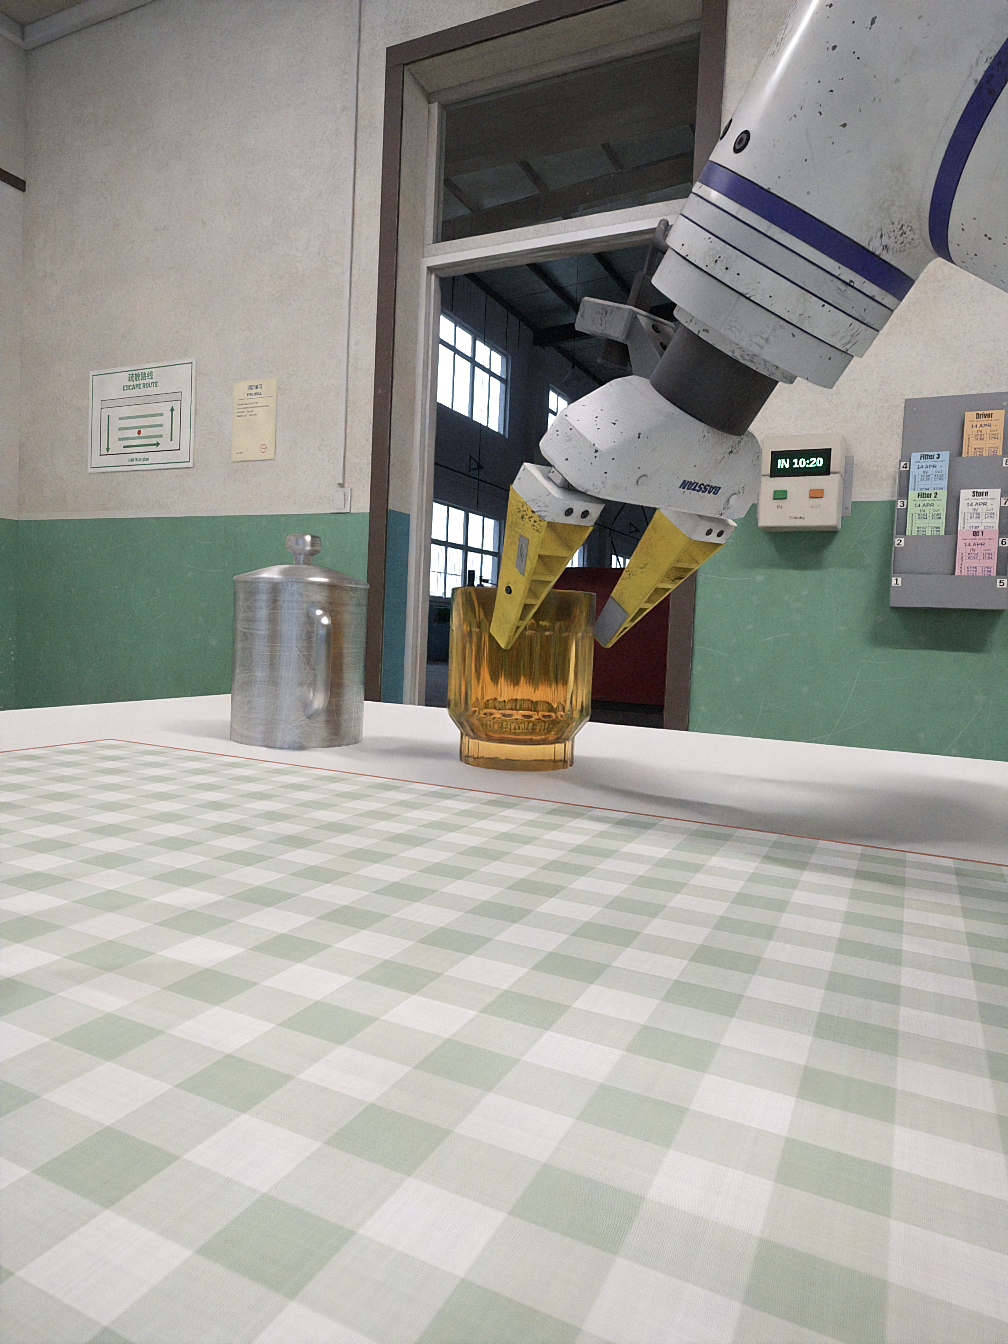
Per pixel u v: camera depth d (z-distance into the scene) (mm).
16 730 532
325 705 487
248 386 3141
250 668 511
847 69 292
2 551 3684
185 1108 134
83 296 3526
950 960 211
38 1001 168
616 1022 170
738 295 332
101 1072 143
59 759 433
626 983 189
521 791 407
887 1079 152
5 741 487
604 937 217
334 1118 133
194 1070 145
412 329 2953
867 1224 114
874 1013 179
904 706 2201
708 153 2375
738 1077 151
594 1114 137
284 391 3074
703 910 241
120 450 3444
